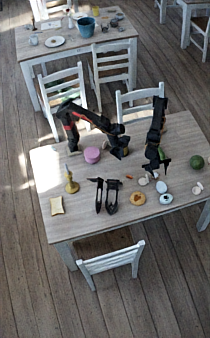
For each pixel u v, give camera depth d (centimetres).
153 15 434.6
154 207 184.8
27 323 220.6
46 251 252.5
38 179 200.9
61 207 187.6
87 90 348.3
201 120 314.5
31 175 293.0
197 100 330.2
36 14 402.6
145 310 221.3
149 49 384.4
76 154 208.7
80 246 205.9
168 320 215.3
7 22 458.4
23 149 310.4
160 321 215.5
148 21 424.6
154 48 385.2
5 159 305.4
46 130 320.9
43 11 419.1
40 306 227.8
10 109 342.5
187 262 238.6
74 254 249.7
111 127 180.2
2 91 362.2
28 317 223.3
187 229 253.7
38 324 220.0
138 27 415.9
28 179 291.9
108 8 308.2
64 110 171.9
